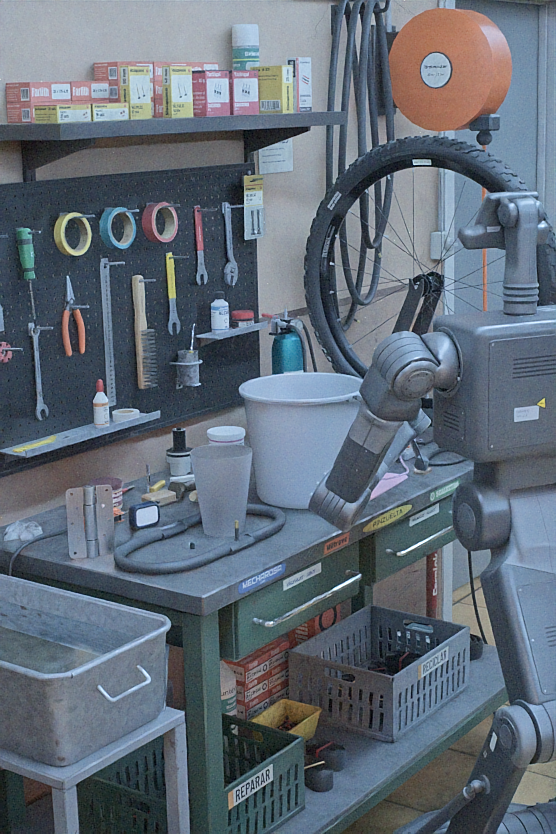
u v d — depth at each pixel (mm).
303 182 3693
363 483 2584
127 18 3070
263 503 3024
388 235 4075
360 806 3047
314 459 2930
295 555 2697
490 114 3755
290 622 2724
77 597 2562
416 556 3112
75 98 2856
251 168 3471
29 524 2839
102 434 3006
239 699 3424
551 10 5044
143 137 3159
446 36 3733
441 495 3158
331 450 2936
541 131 5148
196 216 3306
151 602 2546
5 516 2939
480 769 2550
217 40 3334
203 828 2598
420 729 3368
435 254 4277
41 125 2665
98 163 3049
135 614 2478
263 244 3579
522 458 2499
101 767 2302
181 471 3253
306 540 2766
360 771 3165
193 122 2954
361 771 3165
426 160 3398
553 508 2553
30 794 3096
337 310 3846
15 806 2942
